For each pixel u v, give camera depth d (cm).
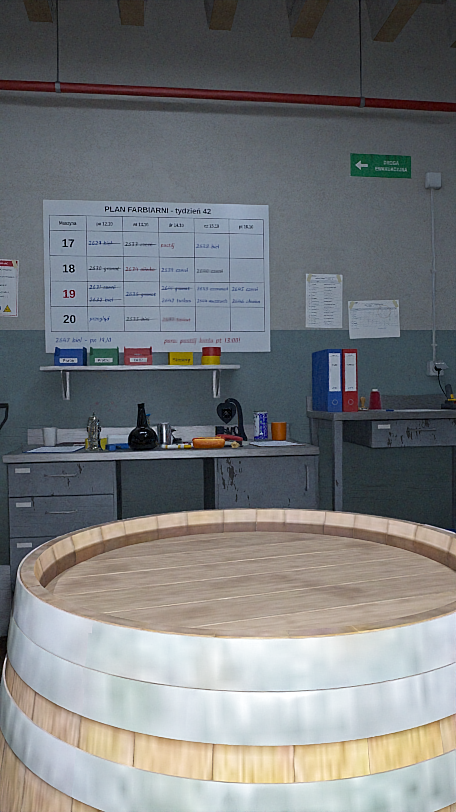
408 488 350.0
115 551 91.1
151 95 315.4
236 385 335.9
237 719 48.4
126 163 325.7
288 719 48.2
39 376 322.2
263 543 94.8
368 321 344.8
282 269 337.9
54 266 321.2
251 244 334.5
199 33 329.3
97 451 273.7
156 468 331.1
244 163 333.9
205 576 77.8
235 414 336.1
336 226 341.4
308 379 341.1
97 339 324.9
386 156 344.1
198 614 64.3
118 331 326.2
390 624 51.7
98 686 52.4
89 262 323.5
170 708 49.5
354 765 48.5
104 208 323.9
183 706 49.2
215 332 332.9
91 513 270.5
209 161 331.4
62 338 322.5
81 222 322.5
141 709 50.3
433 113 347.4
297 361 340.0
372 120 342.8
